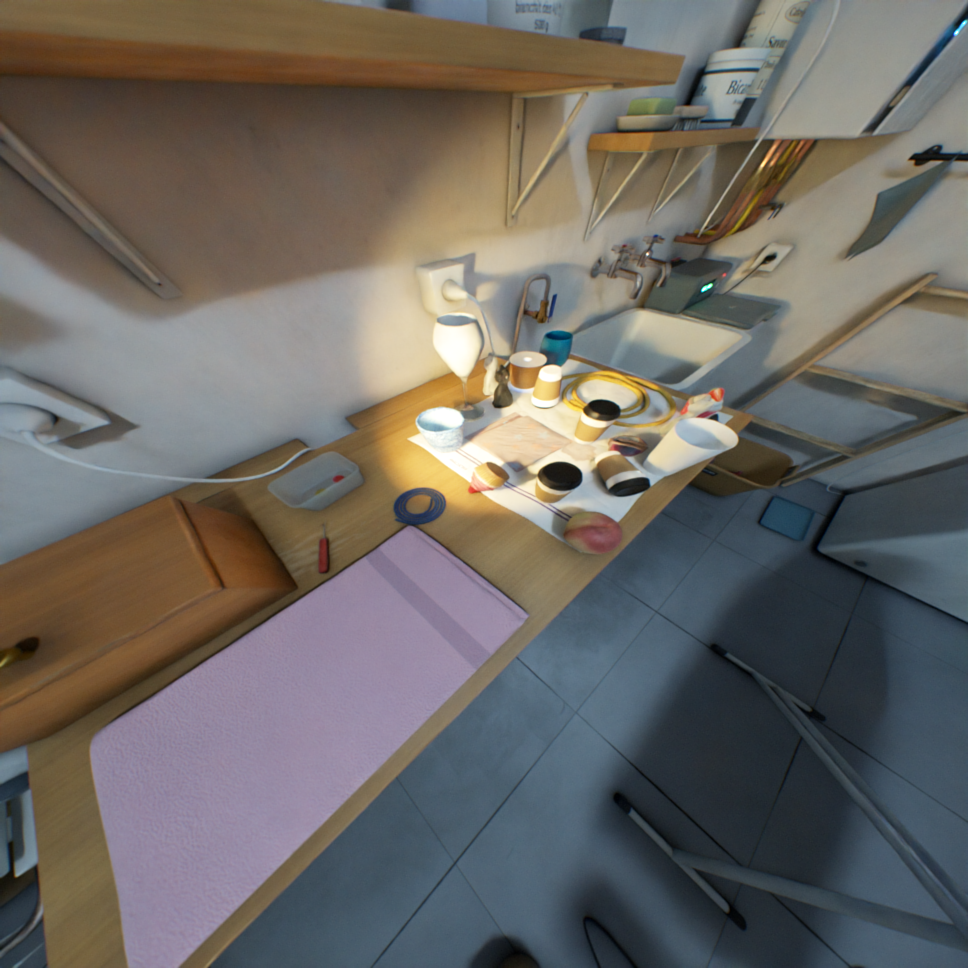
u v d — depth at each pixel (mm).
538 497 422
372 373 550
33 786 260
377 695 281
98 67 173
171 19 135
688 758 842
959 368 918
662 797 794
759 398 1246
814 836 746
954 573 924
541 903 690
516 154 413
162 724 271
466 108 345
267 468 503
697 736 872
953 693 925
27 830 341
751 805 782
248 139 264
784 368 1207
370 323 472
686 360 1037
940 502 967
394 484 474
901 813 768
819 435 1313
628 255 781
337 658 303
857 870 711
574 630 1062
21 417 268
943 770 817
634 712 910
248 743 262
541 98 385
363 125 303
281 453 526
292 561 392
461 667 293
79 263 257
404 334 530
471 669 292
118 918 215
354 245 377
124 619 240
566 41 234
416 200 383
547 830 761
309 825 228
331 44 167
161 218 267
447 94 325
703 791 800
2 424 263
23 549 401
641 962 639
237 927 211
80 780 262
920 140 696
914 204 713
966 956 636
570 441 523
